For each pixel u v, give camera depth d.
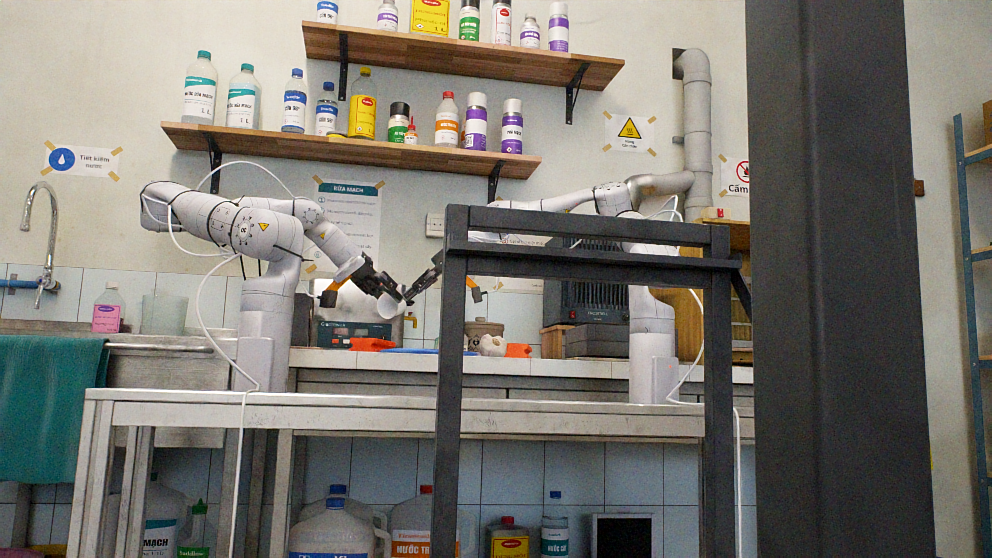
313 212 1.731
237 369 1.224
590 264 0.730
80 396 1.504
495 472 2.263
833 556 0.118
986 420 2.629
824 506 0.119
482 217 0.715
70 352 1.515
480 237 1.948
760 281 0.142
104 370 1.548
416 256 2.318
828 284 0.125
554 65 2.337
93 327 2.033
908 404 0.125
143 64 2.243
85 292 2.114
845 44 0.133
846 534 0.119
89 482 1.071
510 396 1.727
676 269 0.747
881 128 0.132
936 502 2.542
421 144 2.376
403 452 2.219
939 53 2.831
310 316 1.786
